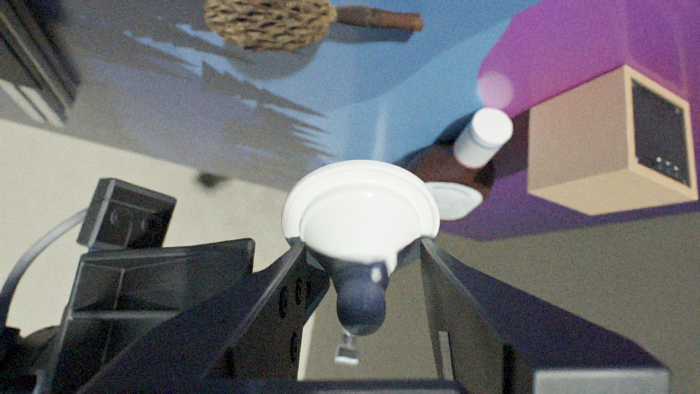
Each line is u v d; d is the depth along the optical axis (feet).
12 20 1.221
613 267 2.499
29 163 6.815
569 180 1.061
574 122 1.094
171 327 0.248
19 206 6.634
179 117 1.817
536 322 0.237
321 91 1.388
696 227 2.126
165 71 1.432
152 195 0.796
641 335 2.248
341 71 1.250
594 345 0.209
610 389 0.189
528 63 1.068
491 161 1.584
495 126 1.287
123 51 1.348
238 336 0.237
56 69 1.557
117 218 0.742
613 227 2.565
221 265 0.434
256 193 8.113
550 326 0.231
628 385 0.188
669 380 0.187
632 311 2.326
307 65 1.249
